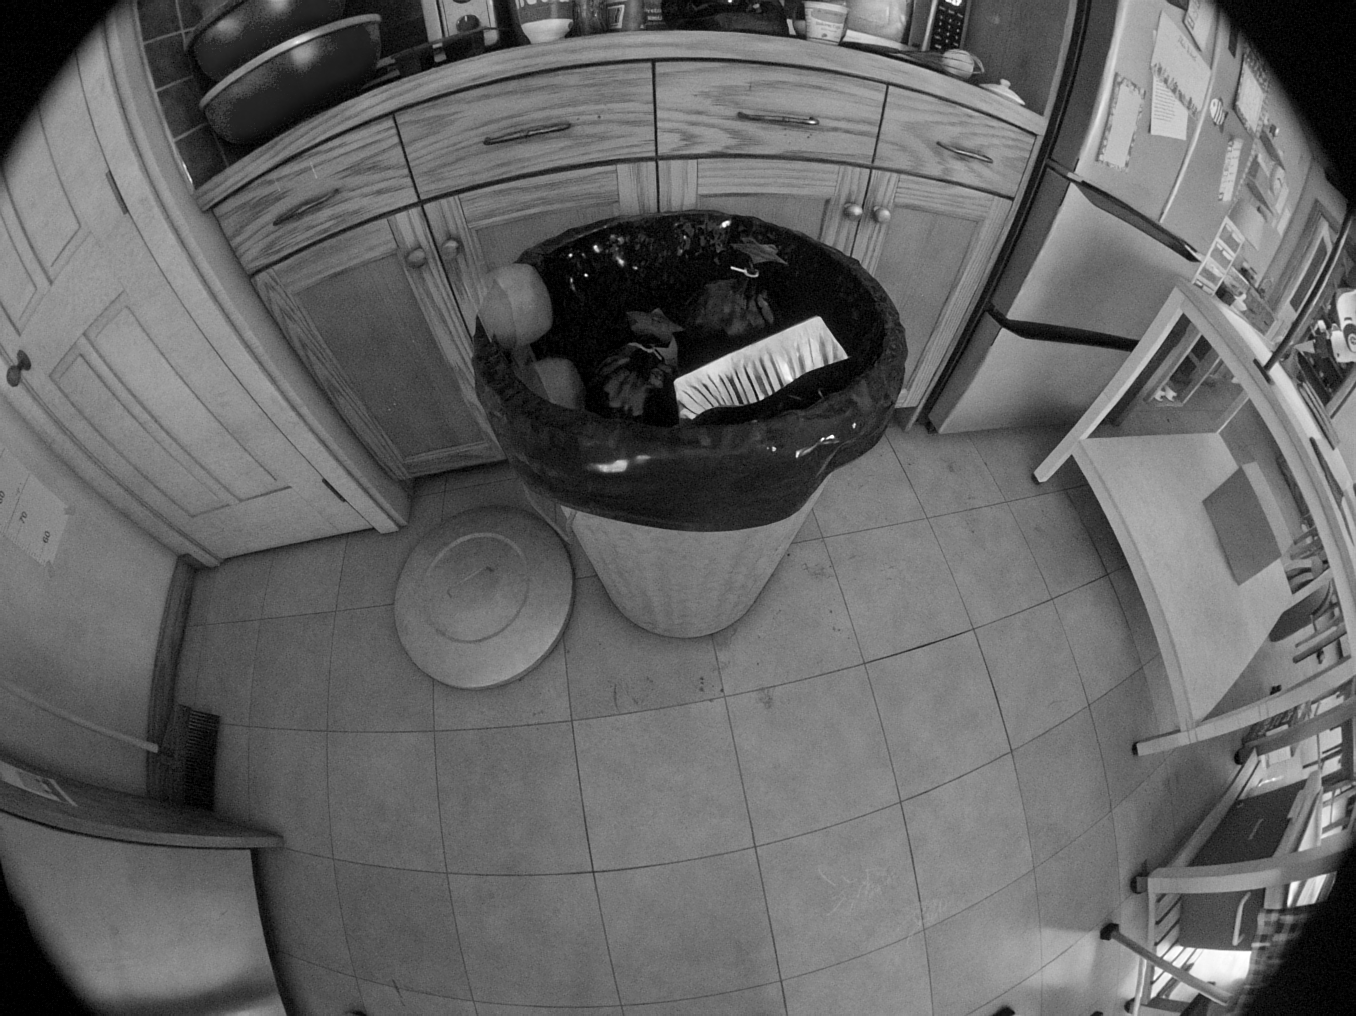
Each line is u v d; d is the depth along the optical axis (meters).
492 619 0.879
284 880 0.579
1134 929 0.380
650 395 0.503
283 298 0.519
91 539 0.546
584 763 0.779
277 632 0.899
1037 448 1.148
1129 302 0.646
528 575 0.932
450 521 1.023
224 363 0.517
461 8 0.359
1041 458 1.127
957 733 0.766
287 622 0.914
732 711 0.825
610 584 0.765
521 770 0.770
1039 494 1.059
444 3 0.339
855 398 0.340
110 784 0.404
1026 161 0.466
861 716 0.805
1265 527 0.498
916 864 0.638
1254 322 0.840
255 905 0.450
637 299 0.625
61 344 0.256
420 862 0.658
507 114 0.404
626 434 0.325
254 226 0.395
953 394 0.965
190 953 0.211
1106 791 0.626
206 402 0.568
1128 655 0.790
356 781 0.733
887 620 0.903
